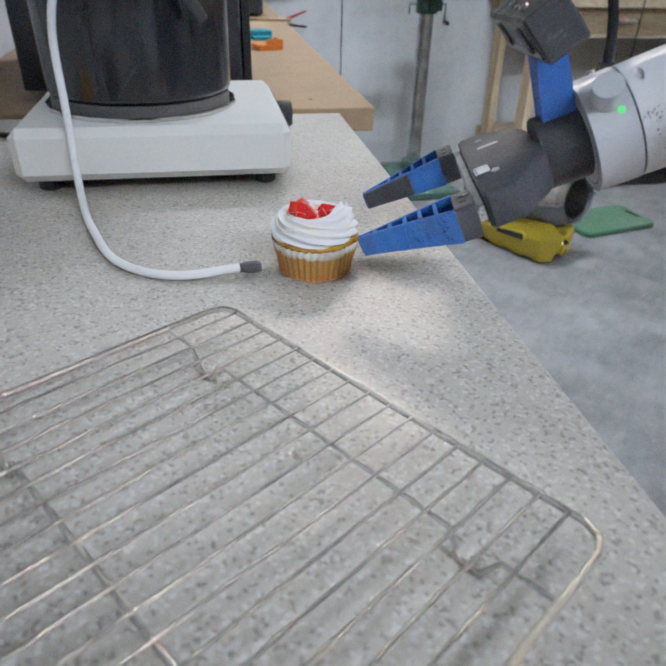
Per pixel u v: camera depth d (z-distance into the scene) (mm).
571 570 257
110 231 535
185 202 597
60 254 495
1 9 1322
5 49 1327
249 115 636
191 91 610
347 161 718
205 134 599
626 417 1721
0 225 540
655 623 238
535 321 2145
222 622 234
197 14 559
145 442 315
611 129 389
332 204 484
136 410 336
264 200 606
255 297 444
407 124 3541
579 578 233
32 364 369
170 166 608
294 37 1580
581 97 396
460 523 254
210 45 610
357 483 295
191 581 248
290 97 994
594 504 288
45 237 521
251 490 290
